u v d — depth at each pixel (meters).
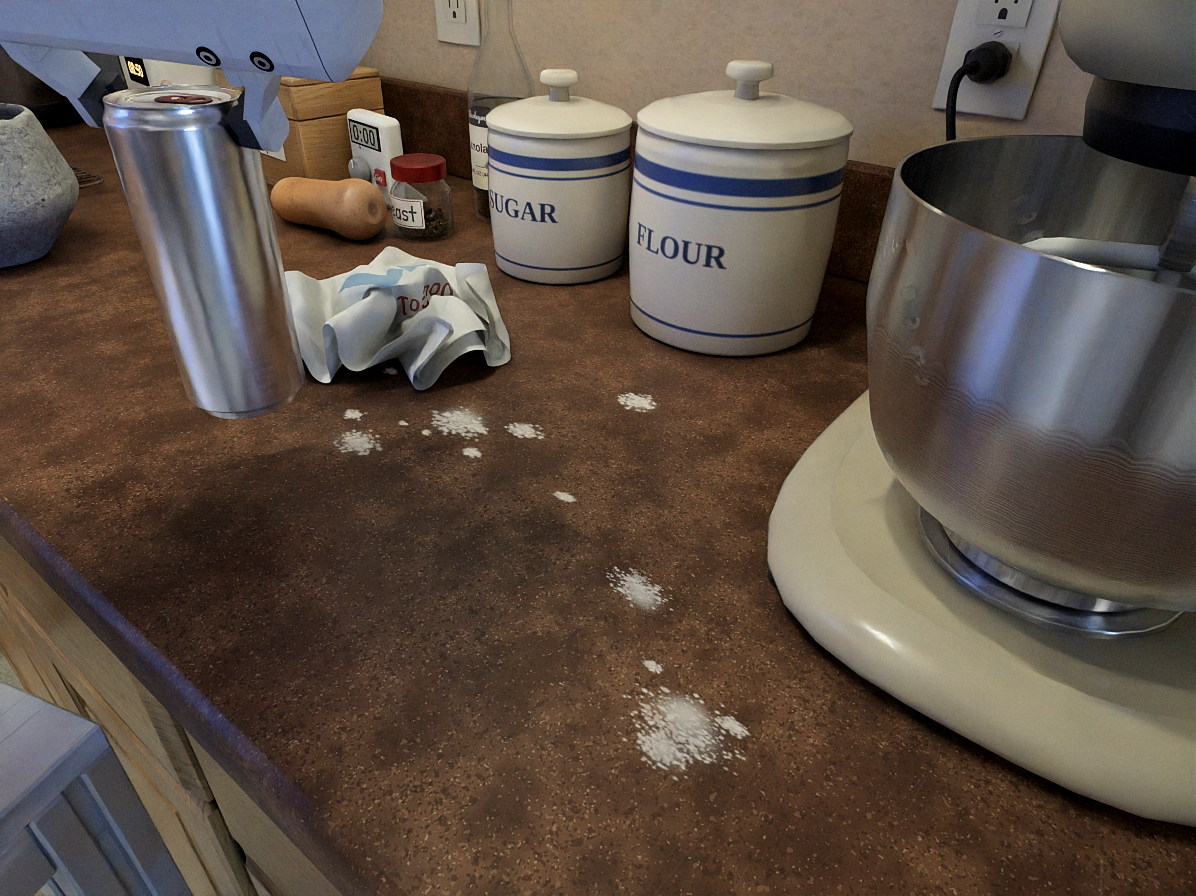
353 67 0.265
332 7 0.243
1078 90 0.553
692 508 0.418
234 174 0.322
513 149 0.618
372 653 0.330
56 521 0.397
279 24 0.251
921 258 0.251
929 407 0.261
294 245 0.744
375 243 0.754
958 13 0.574
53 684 0.800
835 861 0.260
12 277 0.664
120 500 0.413
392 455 0.453
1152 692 0.277
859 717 0.308
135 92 0.328
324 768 0.284
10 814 0.303
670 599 0.360
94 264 0.693
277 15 0.248
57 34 0.275
